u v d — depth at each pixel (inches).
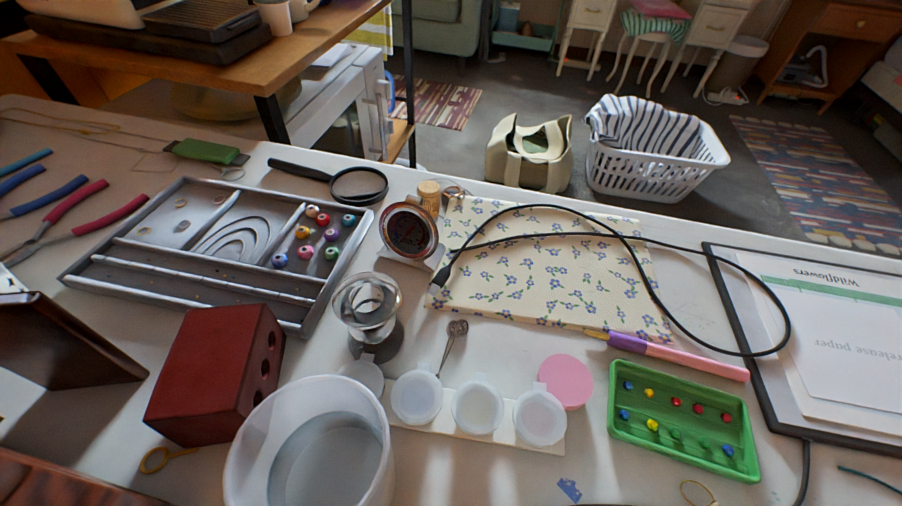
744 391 11.42
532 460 9.71
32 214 14.24
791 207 66.57
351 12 25.78
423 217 12.58
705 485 9.60
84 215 14.39
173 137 18.29
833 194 70.30
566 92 92.66
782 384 11.39
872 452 10.33
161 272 12.36
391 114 78.82
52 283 12.26
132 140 17.88
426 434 9.95
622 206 63.58
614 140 55.98
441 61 100.23
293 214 14.96
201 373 8.61
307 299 12.03
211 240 13.74
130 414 9.77
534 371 11.37
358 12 25.89
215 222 14.30
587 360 11.75
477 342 11.90
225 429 8.84
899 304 13.86
